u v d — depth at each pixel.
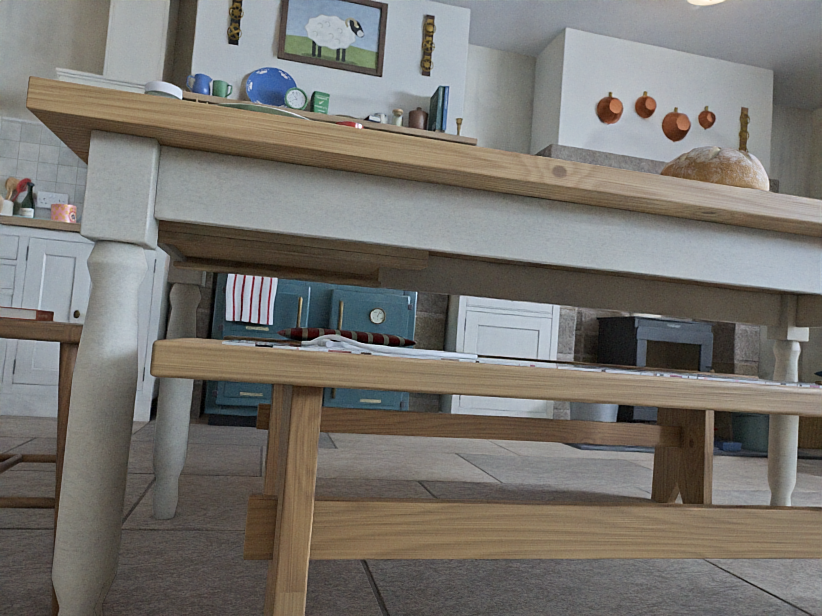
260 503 0.720
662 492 2.054
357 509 0.745
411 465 2.377
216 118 0.786
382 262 1.035
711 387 0.712
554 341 3.449
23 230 2.856
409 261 1.040
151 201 0.818
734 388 0.719
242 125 0.793
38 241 2.868
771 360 4.473
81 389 0.789
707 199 0.950
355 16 3.435
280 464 0.744
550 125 3.814
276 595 0.614
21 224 2.823
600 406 3.188
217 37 3.270
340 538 0.739
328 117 3.229
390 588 1.170
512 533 0.790
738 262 1.050
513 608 1.123
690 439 1.945
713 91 3.948
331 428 1.732
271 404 1.634
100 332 0.797
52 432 2.489
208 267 1.388
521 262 1.672
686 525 0.848
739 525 0.867
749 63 4.000
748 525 0.871
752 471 2.878
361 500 0.751
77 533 0.778
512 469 2.459
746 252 1.055
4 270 2.832
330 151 0.818
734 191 0.961
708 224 1.039
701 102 3.924
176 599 1.054
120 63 3.267
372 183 0.909
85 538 0.780
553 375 0.667
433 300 3.491
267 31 3.331
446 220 0.933
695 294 1.860
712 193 0.952
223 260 1.432
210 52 3.259
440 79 3.548
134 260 0.817
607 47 3.783
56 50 3.456
